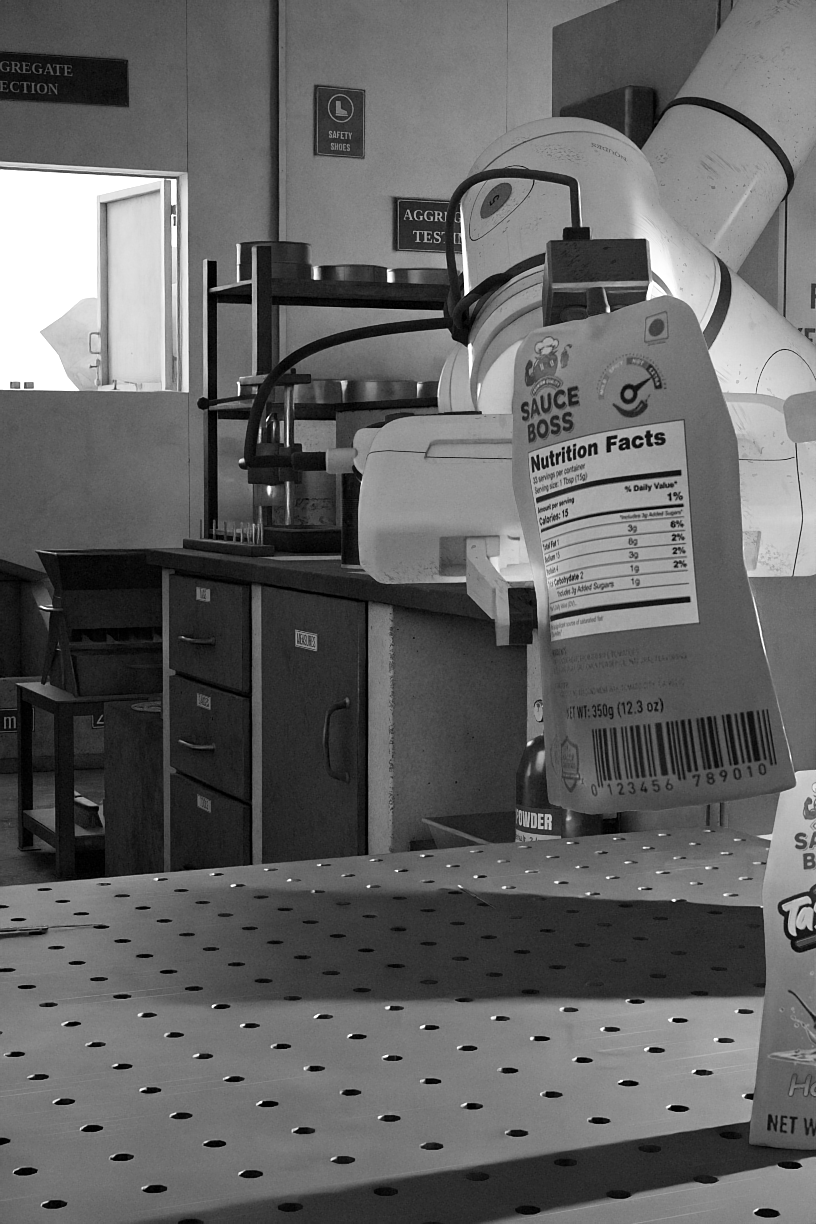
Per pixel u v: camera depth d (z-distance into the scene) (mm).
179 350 7874
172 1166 1059
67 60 7541
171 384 7928
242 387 5762
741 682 796
